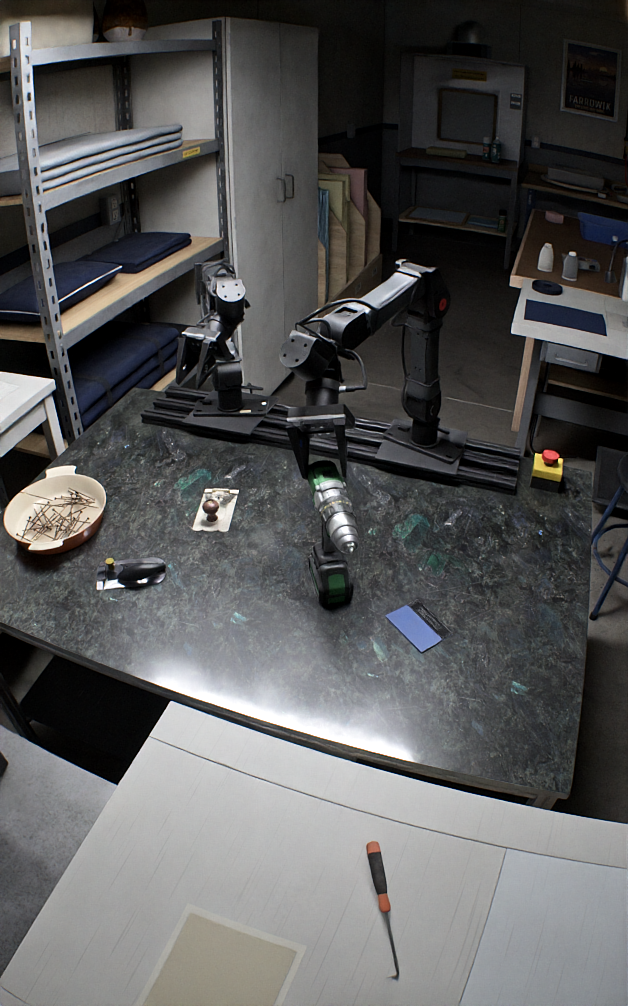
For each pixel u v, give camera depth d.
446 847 0.630
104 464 1.537
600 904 0.555
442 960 0.524
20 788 0.805
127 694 1.594
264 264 2.666
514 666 1.070
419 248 5.379
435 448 1.503
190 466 1.527
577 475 1.506
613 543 2.388
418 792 0.687
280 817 0.663
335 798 0.683
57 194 1.408
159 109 2.104
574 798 1.569
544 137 4.720
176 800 0.675
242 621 1.156
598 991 0.472
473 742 0.955
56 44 1.317
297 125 2.577
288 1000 0.492
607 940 0.518
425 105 4.781
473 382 3.384
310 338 1.045
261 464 1.531
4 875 0.692
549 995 0.478
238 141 2.157
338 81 3.970
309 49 2.441
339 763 0.719
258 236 2.541
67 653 1.099
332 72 3.828
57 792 0.808
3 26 1.132
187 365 1.387
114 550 1.298
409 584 1.229
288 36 2.223
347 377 3.403
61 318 1.709
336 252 3.595
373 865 0.603
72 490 1.429
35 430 1.954
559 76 4.305
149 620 1.153
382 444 1.532
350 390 1.113
